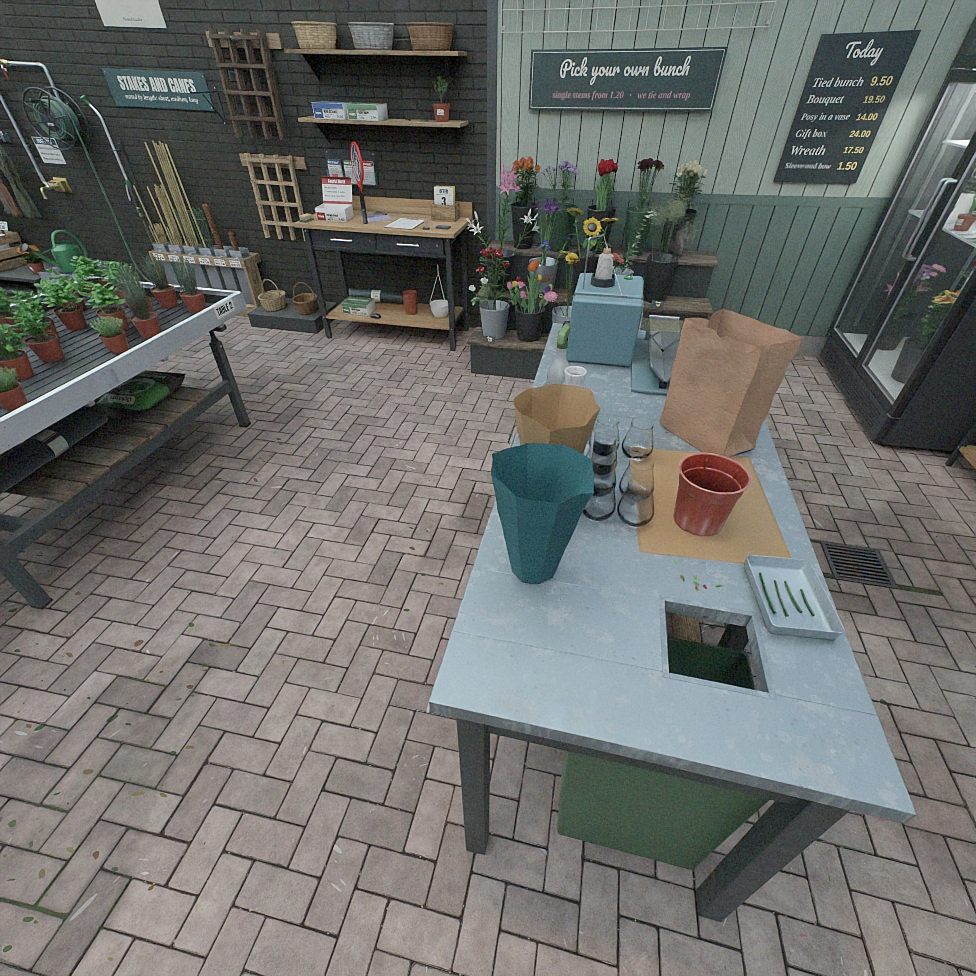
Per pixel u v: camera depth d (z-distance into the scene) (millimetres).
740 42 3168
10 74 4211
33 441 2363
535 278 3570
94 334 2678
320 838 1565
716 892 1320
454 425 3370
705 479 1328
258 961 1362
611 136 3572
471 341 3780
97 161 4479
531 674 994
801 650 1040
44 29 3961
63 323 2676
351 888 1473
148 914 1437
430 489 2853
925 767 1740
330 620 2172
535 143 3691
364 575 2364
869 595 2293
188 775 1705
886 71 3108
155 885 1486
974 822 1624
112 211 4595
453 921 1418
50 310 2921
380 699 1901
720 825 1259
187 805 1637
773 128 3374
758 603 1120
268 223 4374
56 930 1419
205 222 4466
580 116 3542
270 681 1958
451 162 3877
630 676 992
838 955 1380
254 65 3679
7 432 1903
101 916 1436
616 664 1011
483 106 3625
